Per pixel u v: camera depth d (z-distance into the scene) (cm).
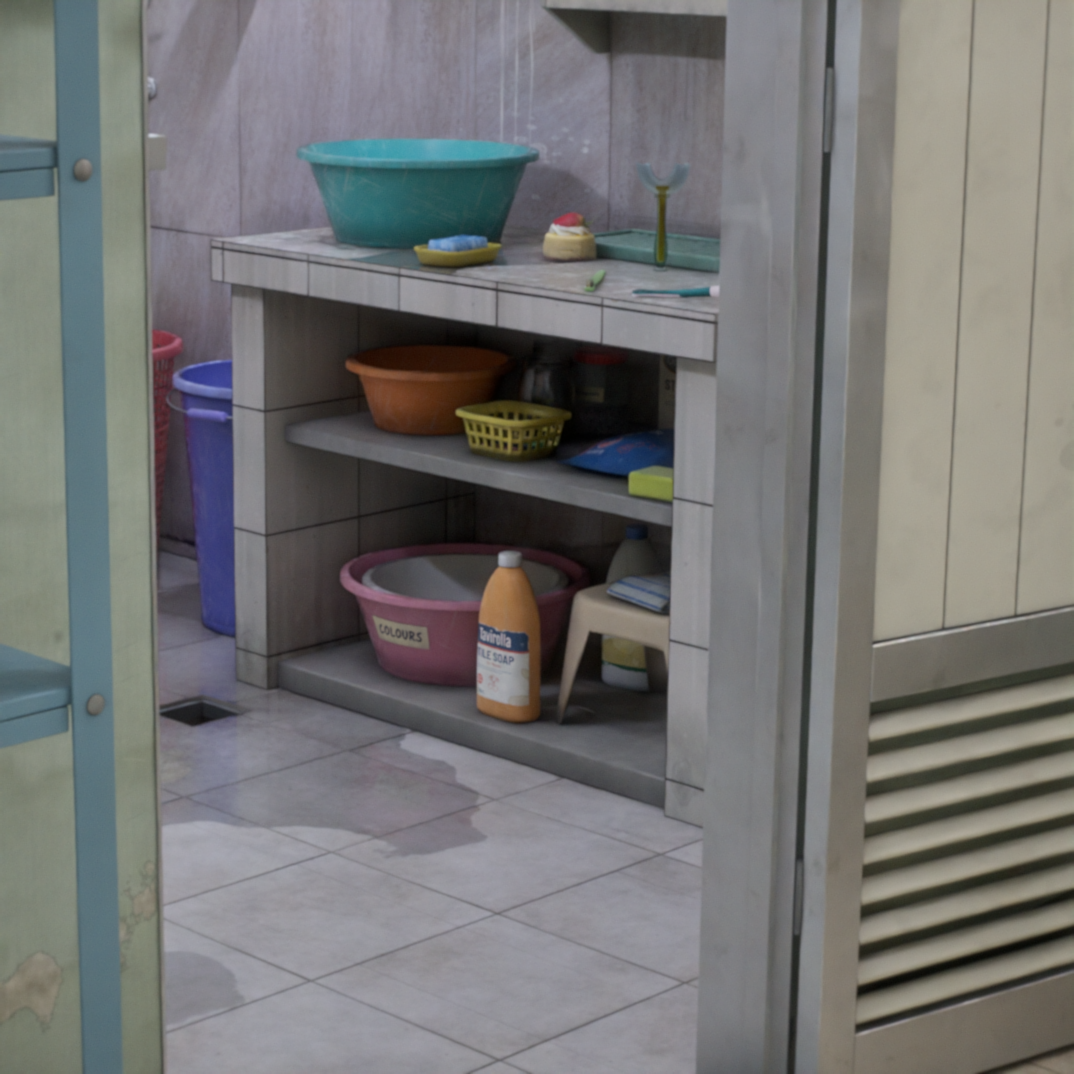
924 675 273.3
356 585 419.5
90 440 157.6
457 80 446.3
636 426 426.7
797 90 258.0
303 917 335.5
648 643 386.0
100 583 160.0
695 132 412.4
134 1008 213.6
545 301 370.8
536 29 432.1
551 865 355.0
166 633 464.2
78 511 157.9
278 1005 308.6
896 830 278.4
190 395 454.6
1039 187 270.0
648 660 415.4
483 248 392.5
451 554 444.5
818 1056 275.8
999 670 279.4
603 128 425.4
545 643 422.9
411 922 334.5
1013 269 270.0
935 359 266.4
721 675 277.9
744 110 264.0
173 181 502.4
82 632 159.6
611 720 403.1
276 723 414.4
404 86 455.3
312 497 431.6
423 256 391.3
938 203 262.5
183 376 464.4
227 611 461.4
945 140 261.4
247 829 367.0
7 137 158.4
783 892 276.7
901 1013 283.8
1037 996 293.0
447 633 414.5
